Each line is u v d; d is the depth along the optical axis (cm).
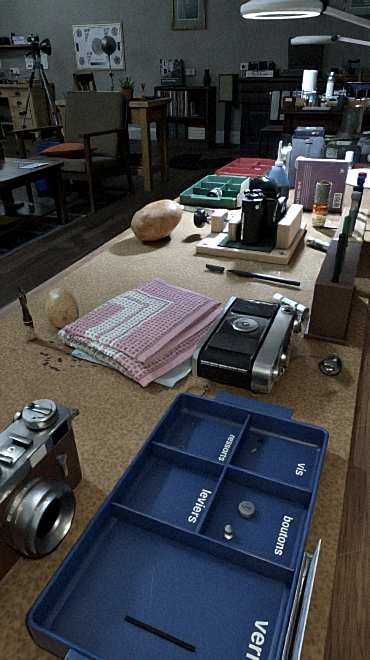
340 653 25.4
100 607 26.9
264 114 584.2
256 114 587.7
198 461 35.1
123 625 26.0
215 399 40.2
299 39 157.0
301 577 25.7
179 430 39.7
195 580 28.2
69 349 51.8
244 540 30.5
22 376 47.4
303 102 342.3
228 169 130.3
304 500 32.6
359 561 30.0
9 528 26.9
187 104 621.8
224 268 69.9
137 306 54.8
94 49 664.8
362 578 29.0
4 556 28.1
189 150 614.9
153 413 42.2
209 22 593.3
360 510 33.3
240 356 42.7
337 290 49.2
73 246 301.8
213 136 652.7
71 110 398.2
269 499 33.3
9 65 729.1
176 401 40.1
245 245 75.4
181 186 440.8
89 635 25.6
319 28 552.2
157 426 37.3
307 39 155.4
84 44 666.7
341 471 36.0
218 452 37.4
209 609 26.7
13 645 25.6
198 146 642.2
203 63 620.0
